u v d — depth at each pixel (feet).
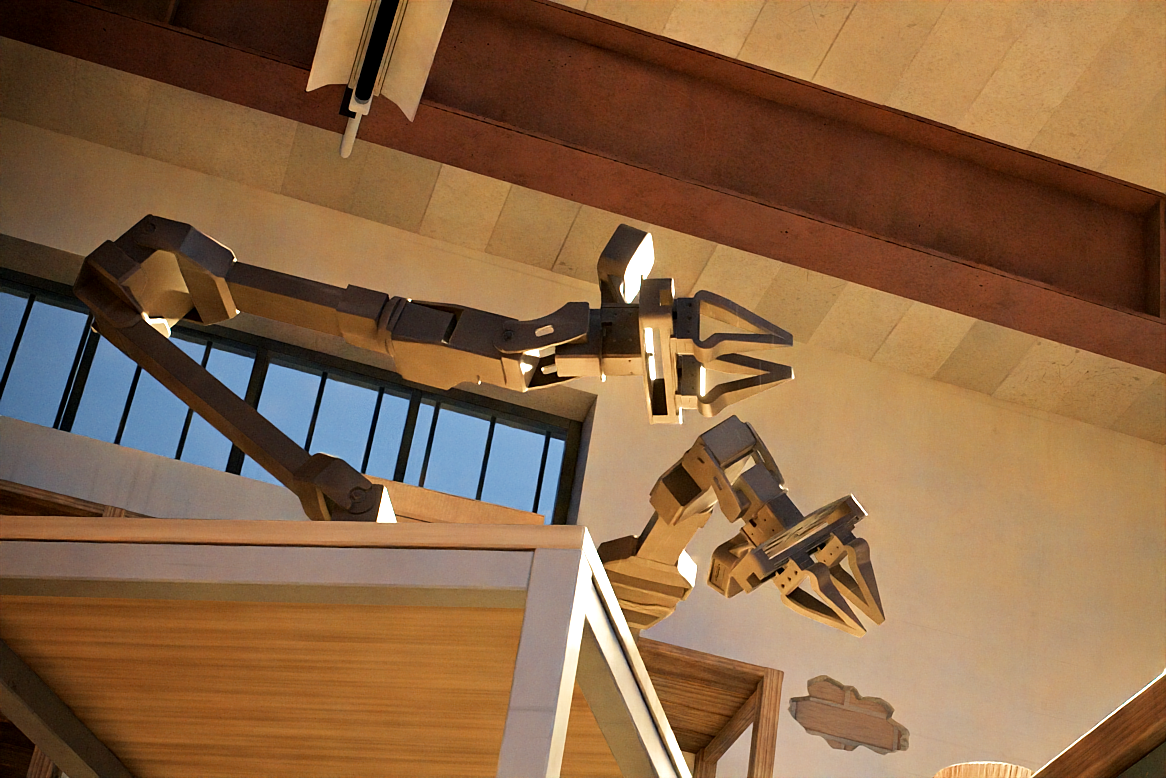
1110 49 12.694
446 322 5.380
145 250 5.389
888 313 15.248
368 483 4.995
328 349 14.698
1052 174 13.682
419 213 14.766
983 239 13.386
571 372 5.376
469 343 5.312
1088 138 13.406
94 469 13.338
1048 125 13.336
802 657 14.423
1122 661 15.289
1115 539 15.781
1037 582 15.363
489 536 4.146
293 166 14.461
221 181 14.637
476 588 4.099
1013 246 13.443
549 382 5.430
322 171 14.477
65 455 13.316
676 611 14.264
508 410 15.020
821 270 13.129
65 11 11.744
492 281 15.001
